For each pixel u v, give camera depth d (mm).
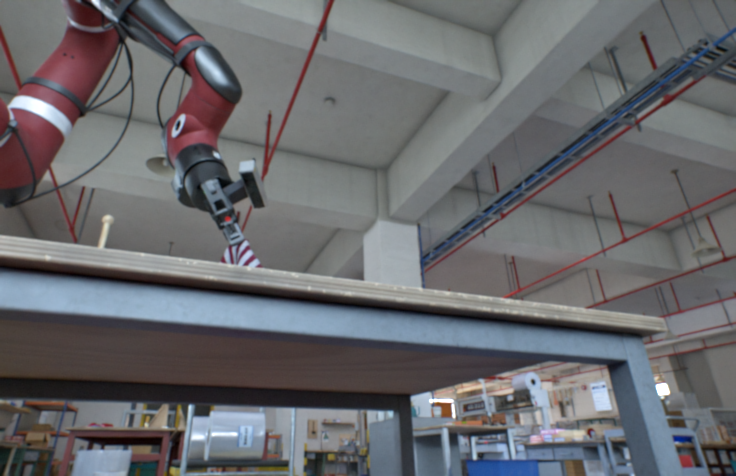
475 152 4405
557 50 3308
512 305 503
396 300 455
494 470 2878
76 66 951
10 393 834
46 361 712
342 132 5229
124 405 11877
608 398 5145
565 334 538
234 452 2557
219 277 401
